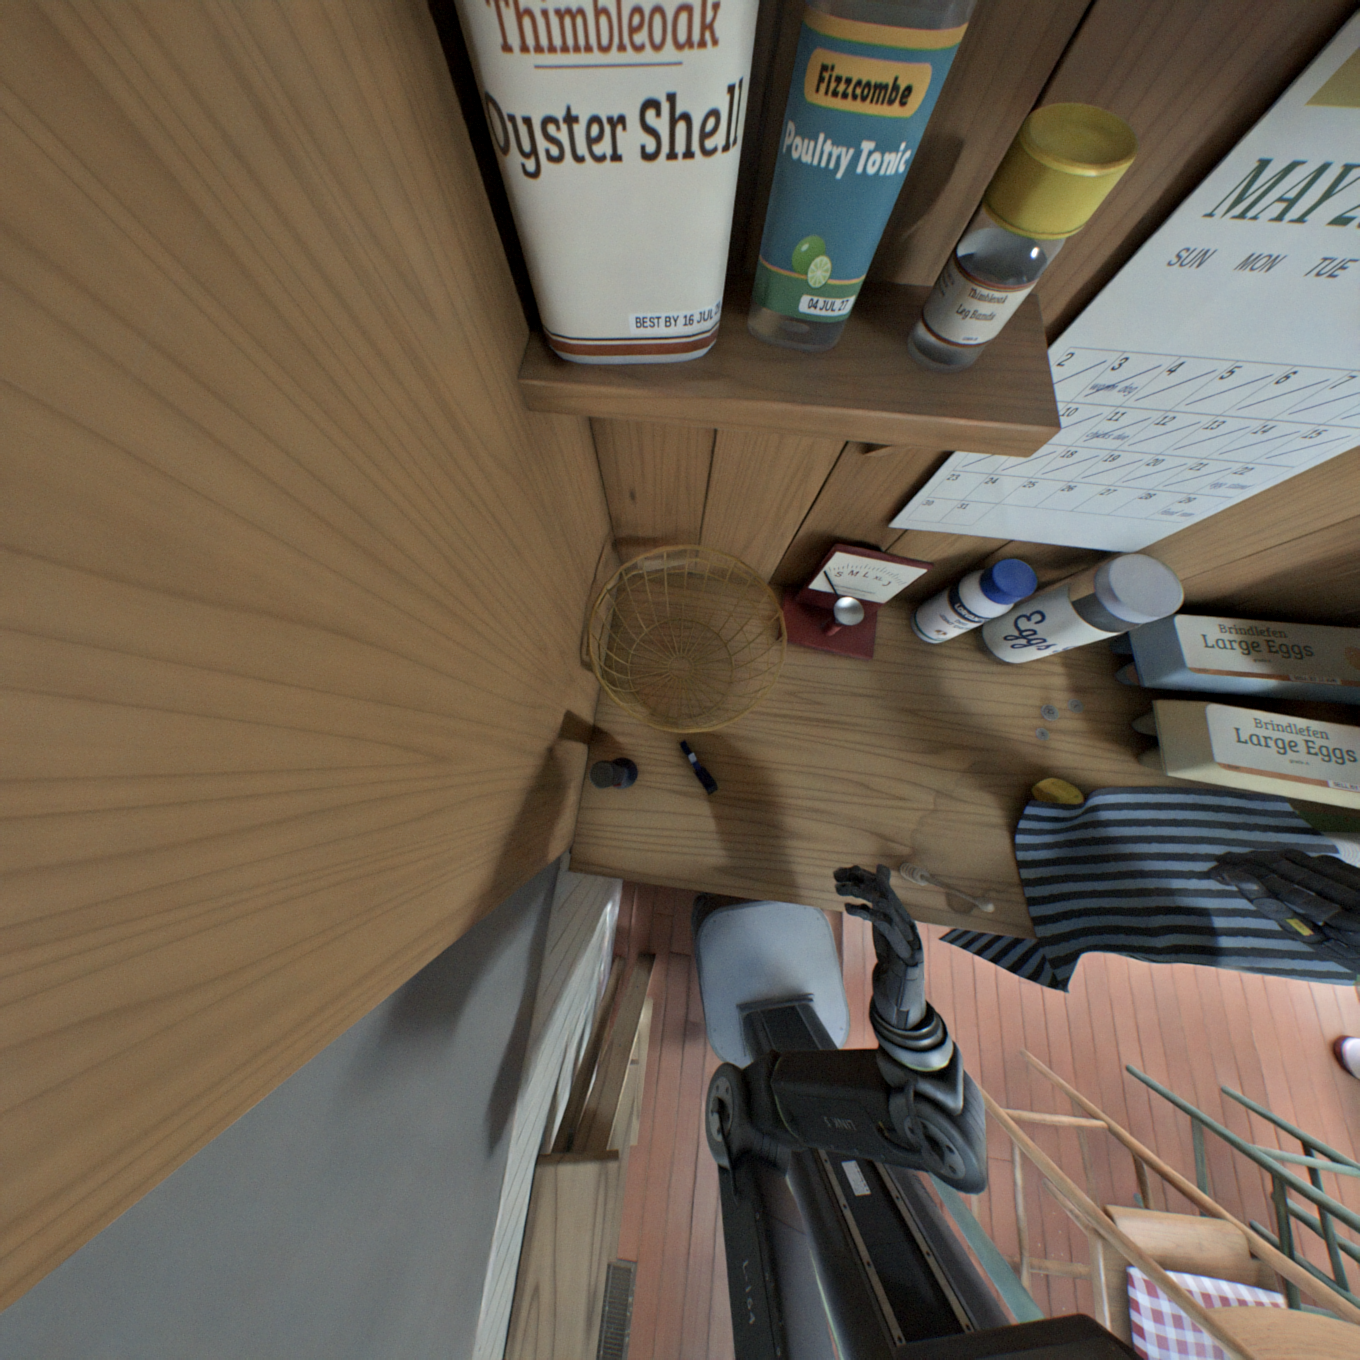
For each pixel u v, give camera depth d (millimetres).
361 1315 180
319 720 102
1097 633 370
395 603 124
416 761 144
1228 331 195
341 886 116
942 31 104
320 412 92
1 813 54
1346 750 380
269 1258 127
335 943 116
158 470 66
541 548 239
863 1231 477
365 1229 176
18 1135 60
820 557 440
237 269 73
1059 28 129
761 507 373
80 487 58
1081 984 1155
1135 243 174
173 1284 99
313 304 88
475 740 186
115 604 63
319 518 95
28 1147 61
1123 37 129
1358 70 126
